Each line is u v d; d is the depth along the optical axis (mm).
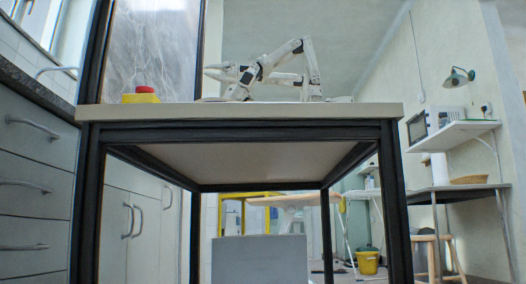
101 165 543
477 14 2213
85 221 499
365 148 689
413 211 3379
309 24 3745
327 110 574
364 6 3453
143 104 543
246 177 1186
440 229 2830
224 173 1085
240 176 1158
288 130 577
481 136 2244
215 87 2821
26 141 669
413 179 3371
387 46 4031
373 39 4100
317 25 3770
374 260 3365
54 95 722
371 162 4416
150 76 892
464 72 2424
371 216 4798
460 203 2519
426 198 2008
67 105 779
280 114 564
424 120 2443
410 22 3321
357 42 4158
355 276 3303
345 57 4524
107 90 644
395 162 577
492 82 2101
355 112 579
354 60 4616
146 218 1430
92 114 530
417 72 3229
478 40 2226
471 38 2308
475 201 2323
